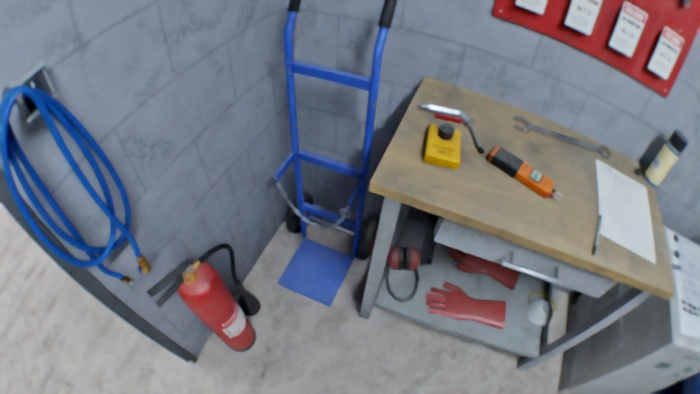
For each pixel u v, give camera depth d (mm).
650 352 662
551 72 804
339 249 1581
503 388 1167
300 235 1619
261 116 1138
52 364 1013
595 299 1157
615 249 611
